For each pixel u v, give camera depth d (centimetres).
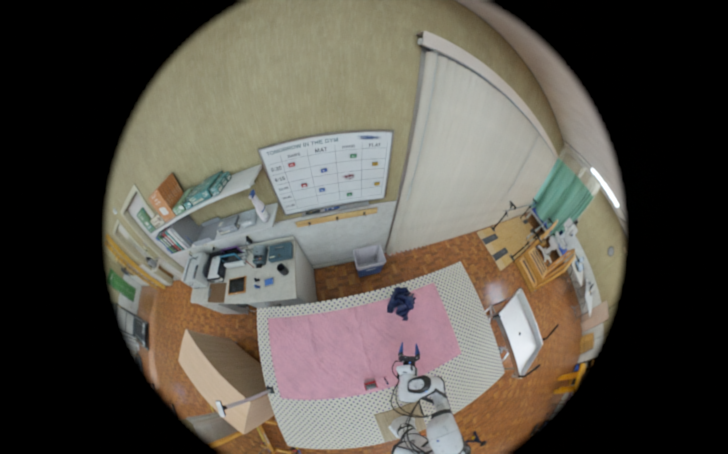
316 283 189.5
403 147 98.2
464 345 75.9
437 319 91.9
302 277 139.6
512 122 73.6
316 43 29.8
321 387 59.7
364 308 98.6
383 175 113.9
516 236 249.6
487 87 48.7
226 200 84.7
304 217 117.5
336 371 68.8
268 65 31.4
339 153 90.2
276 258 121.6
